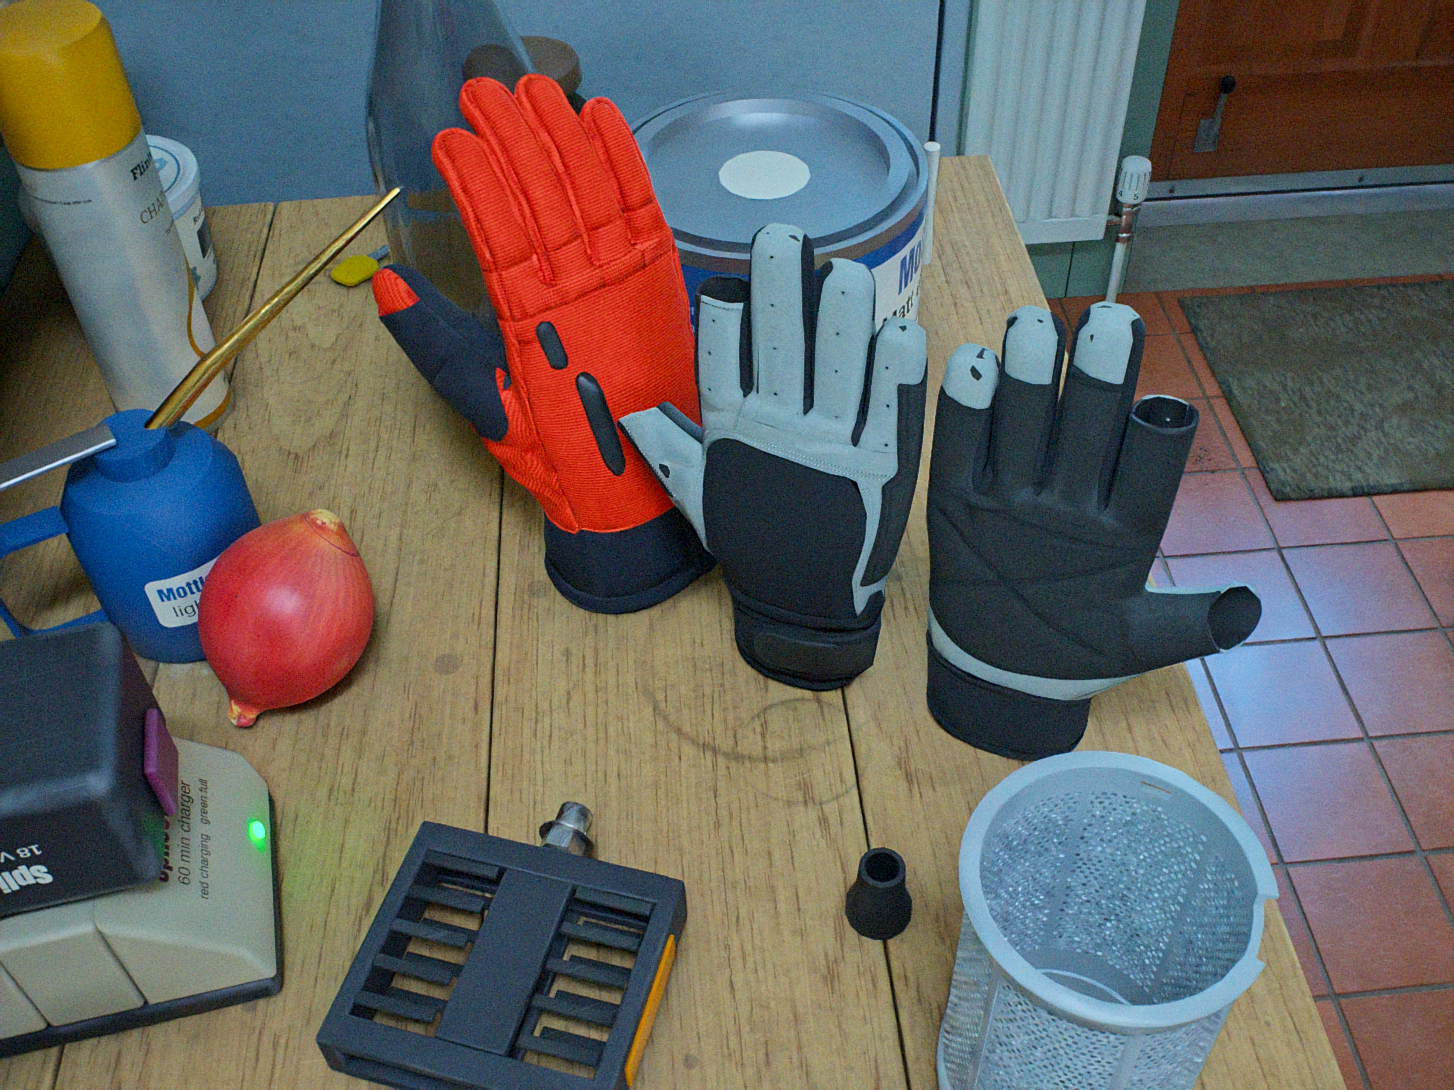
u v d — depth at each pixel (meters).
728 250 0.652
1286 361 2.166
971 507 0.513
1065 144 2.034
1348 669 1.762
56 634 0.476
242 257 0.855
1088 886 0.465
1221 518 1.948
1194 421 0.461
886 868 0.532
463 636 0.643
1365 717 1.711
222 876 0.513
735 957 0.531
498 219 0.538
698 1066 0.502
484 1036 0.485
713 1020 0.514
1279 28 2.254
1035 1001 0.380
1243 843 0.400
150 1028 0.517
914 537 0.678
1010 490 0.502
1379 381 2.128
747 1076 0.499
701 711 0.610
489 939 0.511
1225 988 0.370
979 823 0.407
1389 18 2.251
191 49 0.906
